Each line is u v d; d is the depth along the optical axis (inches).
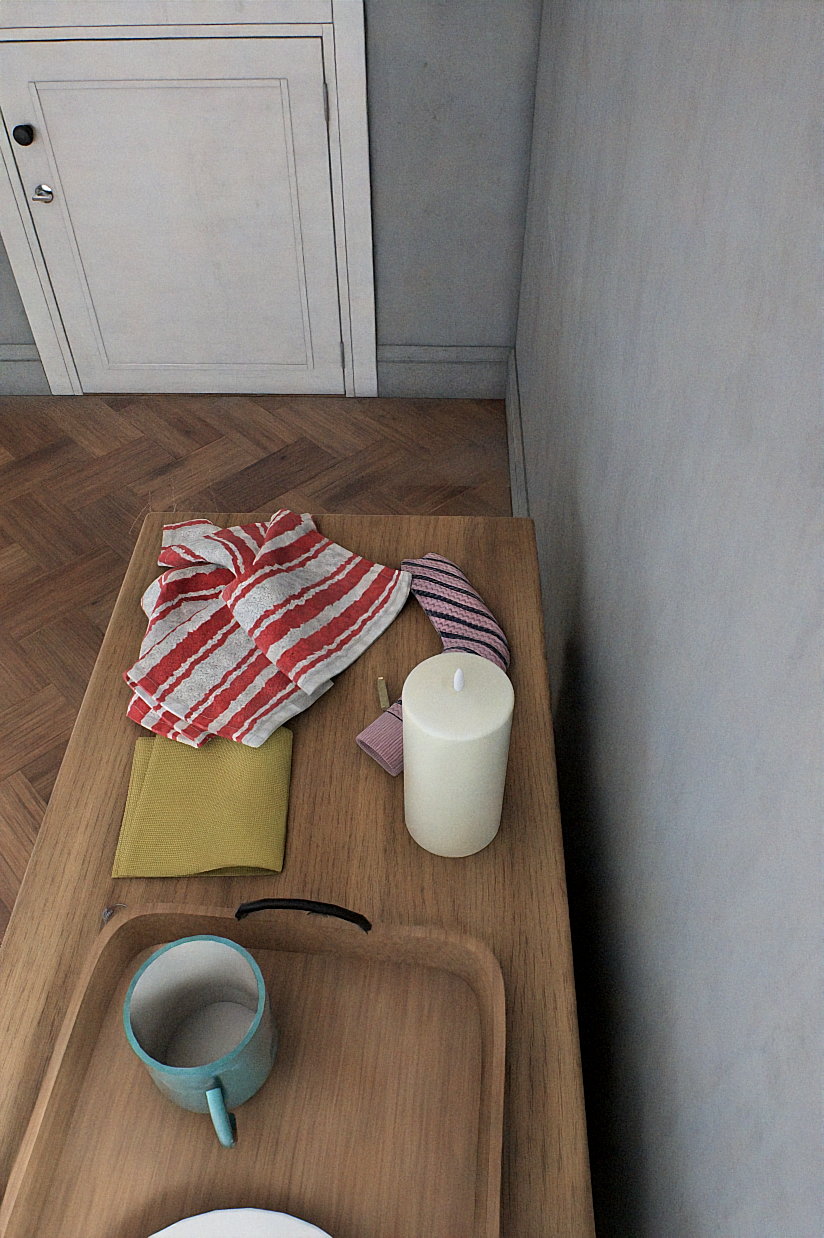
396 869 27.95
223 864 27.46
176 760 30.35
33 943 26.42
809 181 14.97
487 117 62.54
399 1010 24.82
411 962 25.62
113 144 63.98
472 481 70.51
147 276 71.01
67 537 66.63
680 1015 21.92
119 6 57.82
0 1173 22.39
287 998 25.06
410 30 58.87
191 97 61.65
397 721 30.40
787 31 15.93
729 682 18.84
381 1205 21.69
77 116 62.69
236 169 65.02
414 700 24.57
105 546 65.93
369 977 25.44
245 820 28.22
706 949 19.98
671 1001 22.78
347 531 38.31
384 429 75.13
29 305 73.02
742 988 17.59
